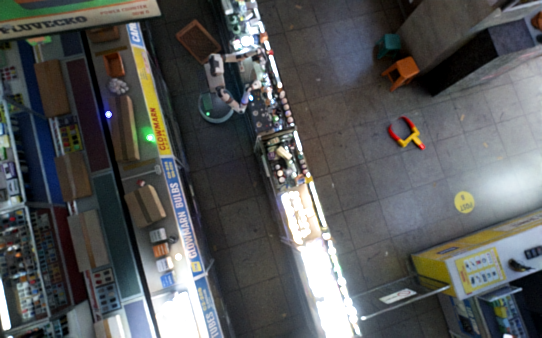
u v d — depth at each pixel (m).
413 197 5.040
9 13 1.415
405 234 4.943
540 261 4.087
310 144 5.000
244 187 4.808
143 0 1.539
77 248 3.106
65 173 3.156
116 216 3.238
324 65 5.212
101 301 3.100
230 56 3.879
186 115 4.878
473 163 5.222
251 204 4.782
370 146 5.091
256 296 4.603
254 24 4.134
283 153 3.824
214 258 4.622
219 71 3.525
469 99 5.382
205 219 4.687
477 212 5.108
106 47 3.479
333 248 3.855
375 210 4.951
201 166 4.791
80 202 3.226
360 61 5.285
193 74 4.980
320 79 5.170
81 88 3.387
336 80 5.195
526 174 5.287
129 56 3.489
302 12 5.311
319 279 3.120
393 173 5.064
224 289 4.574
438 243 4.973
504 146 5.321
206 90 3.982
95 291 3.117
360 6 5.433
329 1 5.389
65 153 3.264
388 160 5.087
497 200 5.171
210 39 5.079
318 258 3.592
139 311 3.132
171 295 3.073
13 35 1.570
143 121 3.404
